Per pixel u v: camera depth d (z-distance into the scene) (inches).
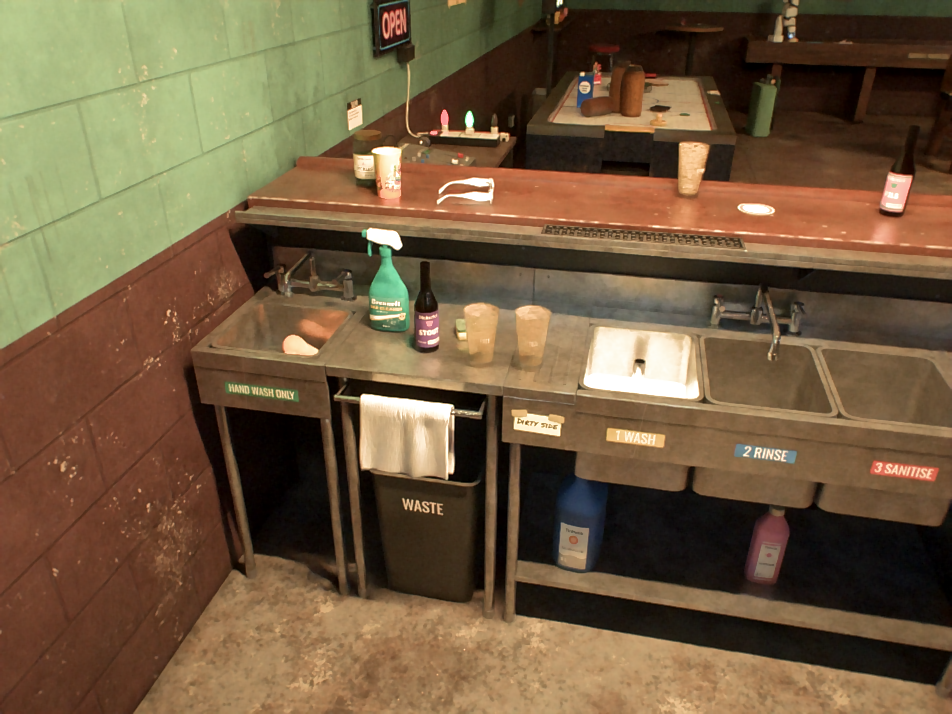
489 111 214.54
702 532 86.82
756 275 78.61
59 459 60.06
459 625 83.61
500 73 224.70
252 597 87.00
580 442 69.49
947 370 71.22
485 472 75.14
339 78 106.94
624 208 80.07
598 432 68.56
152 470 72.61
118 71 62.02
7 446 54.70
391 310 76.14
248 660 79.35
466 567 83.35
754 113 296.69
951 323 76.19
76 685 64.99
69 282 59.08
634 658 79.88
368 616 84.65
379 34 117.47
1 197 51.86
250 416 91.26
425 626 83.45
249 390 74.81
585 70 359.62
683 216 77.82
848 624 75.15
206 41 73.88
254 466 93.71
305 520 98.69
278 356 72.81
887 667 79.08
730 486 69.43
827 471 65.52
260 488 96.01
